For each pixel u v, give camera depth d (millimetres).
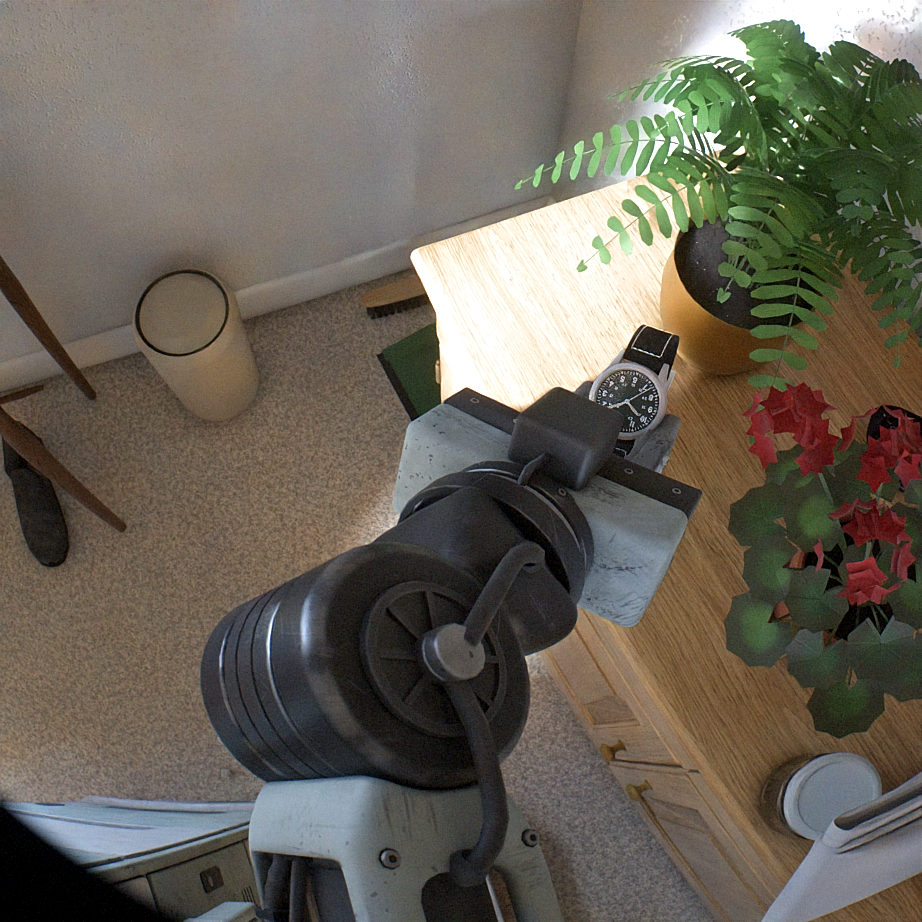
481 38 1332
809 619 425
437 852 120
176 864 353
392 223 1566
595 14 1360
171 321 1183
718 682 545
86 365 1363
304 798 132
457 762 142
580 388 381
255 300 1497
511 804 145
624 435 359
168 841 397
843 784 426
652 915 788
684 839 705
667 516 264
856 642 421
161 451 1285
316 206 1419
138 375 1384
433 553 191
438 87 1364
